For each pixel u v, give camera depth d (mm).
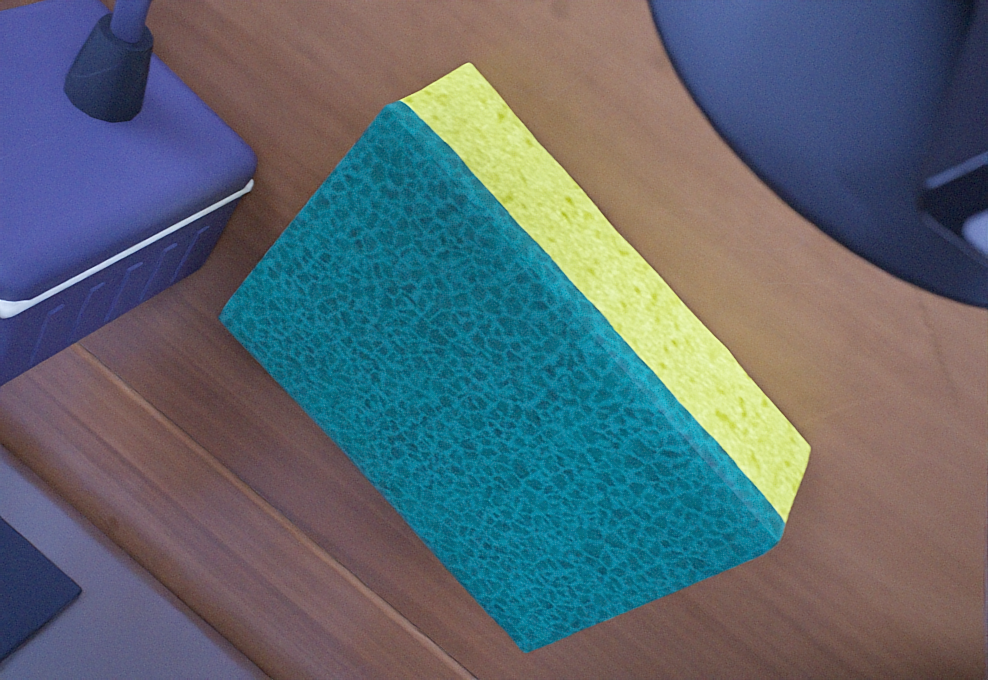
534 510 143
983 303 56
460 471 147
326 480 204
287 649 247
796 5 52
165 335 207
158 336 209
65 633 239
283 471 210
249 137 168
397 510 159
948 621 145
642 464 129
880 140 51
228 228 181
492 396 136
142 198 146
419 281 132
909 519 140
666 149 131
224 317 157
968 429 129
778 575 157
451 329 134
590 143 136
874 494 141
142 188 147
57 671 233
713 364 137
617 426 128
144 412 226
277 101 161
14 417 258
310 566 223
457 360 136
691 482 126
